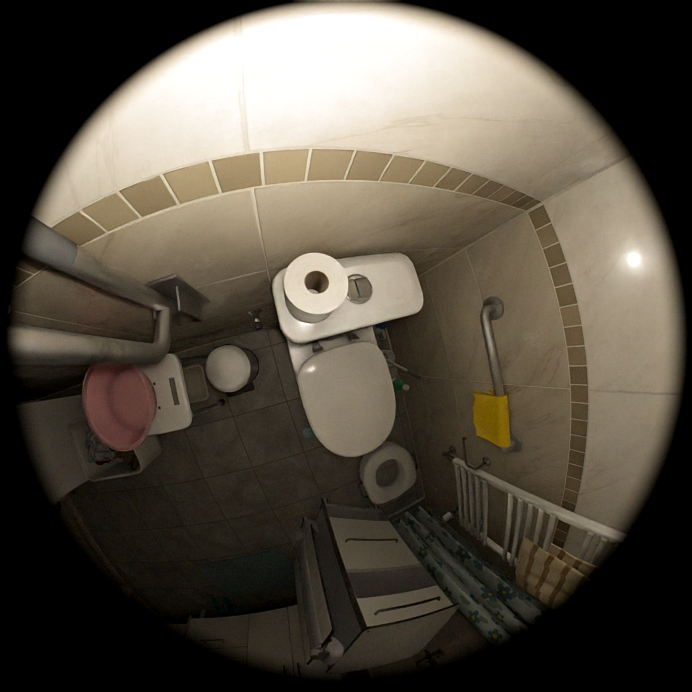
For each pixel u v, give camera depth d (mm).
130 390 531
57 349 82
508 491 528
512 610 355
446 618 376
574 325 348
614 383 259
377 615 368
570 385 376
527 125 132
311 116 128
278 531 1034
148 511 793
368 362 808
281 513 1058
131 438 472
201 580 799
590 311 301
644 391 188
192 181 151
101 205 108
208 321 661
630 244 177
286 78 86
